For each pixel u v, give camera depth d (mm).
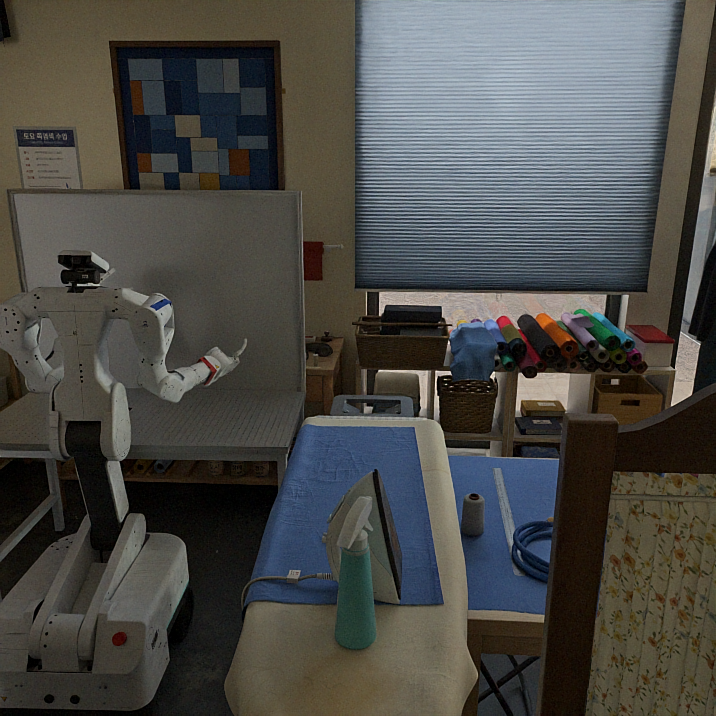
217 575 2987
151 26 3342
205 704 2297
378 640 1283
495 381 3565
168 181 3542
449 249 3540
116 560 2314
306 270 3536
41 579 2331
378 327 3636
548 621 689
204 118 3441
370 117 3372
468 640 1614
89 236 2915
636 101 3287
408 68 3303
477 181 3431
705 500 645
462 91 3314
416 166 3429
